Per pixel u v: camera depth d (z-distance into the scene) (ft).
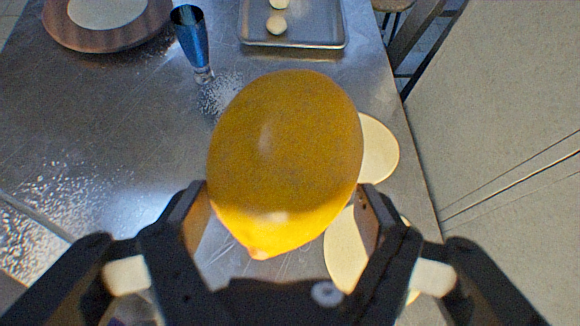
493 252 1.469
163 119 1.859
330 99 0.421
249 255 1.516
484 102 1.502
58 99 1.870
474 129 1.578
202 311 0.226
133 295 1.392
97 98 1.896
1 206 1.537
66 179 1.631
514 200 1.339
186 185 1.667
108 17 2.082
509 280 0.286
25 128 1.758
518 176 1.313
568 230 1.102
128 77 1.994
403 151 1.882
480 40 1.518
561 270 1.133
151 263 0.270
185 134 1.821
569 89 1.085
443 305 0.335
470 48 1.592
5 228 1.488
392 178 1.785
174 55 2.118
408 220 1.668
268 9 2.417
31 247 1.455
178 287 0.246
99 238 0.318
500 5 1.386
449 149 1.795
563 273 1.125
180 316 0.221
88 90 1.920
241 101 0.427
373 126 1.936
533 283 1.253
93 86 1.938
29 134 1.742
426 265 0.333
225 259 1.498
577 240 1.072
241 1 2.342
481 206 1.542
